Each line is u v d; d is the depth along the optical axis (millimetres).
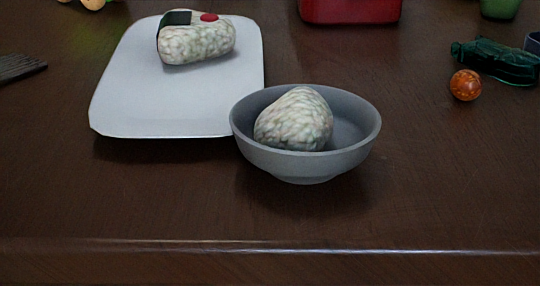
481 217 412
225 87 552
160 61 598
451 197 431
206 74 575
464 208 420
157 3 772
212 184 440
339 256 387
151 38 643
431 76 601
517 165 468
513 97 565
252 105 473
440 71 611
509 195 434
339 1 698
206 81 562
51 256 385
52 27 695
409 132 507
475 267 392
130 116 500
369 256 388
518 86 585
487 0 727
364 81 589
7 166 455
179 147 481
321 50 652
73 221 401
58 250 384
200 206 417
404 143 492
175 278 394
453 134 506
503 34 701
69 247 384
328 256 387
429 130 511
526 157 477
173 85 554
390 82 588
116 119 491
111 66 569
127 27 699
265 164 418
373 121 448
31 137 490
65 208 413
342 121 481
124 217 406
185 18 598
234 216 409
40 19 717
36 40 662
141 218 405
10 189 430
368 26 715
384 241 390
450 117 531
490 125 520
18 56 615
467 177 453
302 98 431
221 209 415
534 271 394
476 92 544
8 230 393
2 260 385
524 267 392
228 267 390
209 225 400
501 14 733
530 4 793
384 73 605
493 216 413
